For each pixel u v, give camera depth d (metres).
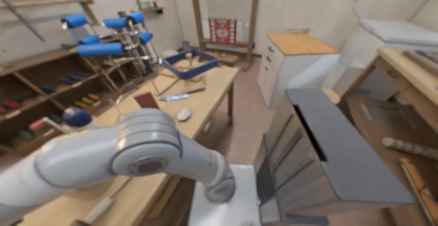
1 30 1.265
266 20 2.629
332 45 2.511
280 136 0.309
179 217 0.858
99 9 1.875
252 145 1.451
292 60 1.364
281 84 1.590
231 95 1.266
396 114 1.450
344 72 1.559
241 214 0.475
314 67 1.432
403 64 1.054
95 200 0.445
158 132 0.166
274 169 0.342
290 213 0.264
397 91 1.854
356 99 1.665
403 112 1.482
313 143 0.310
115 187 0.473
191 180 1.020
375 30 1.673
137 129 0.159
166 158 0.172
